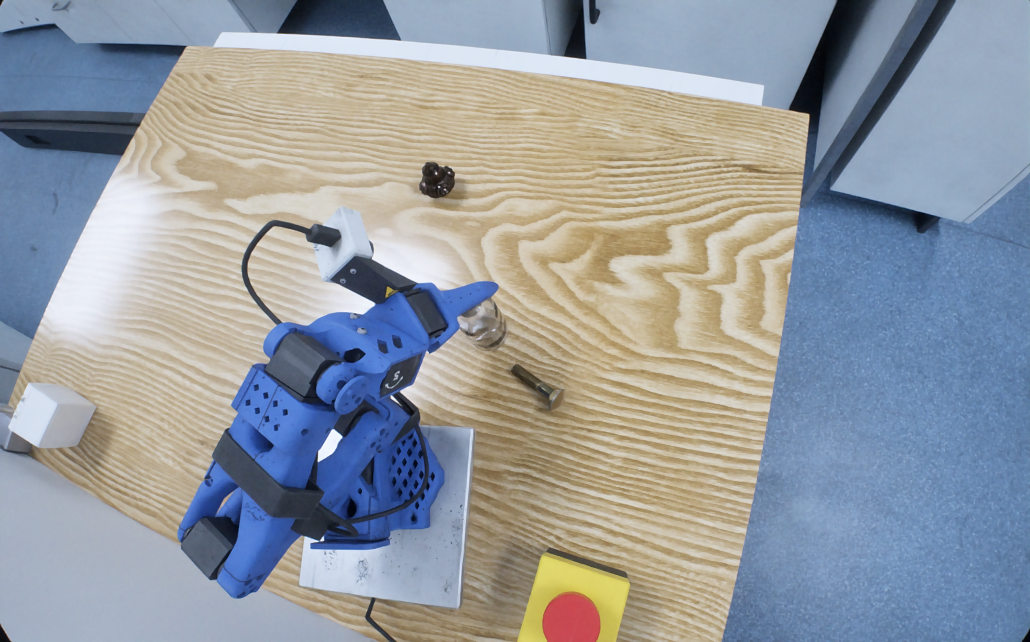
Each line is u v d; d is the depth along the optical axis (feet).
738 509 1.356
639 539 1.374
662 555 1.352
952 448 3.492
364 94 2.016
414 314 1.116
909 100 2.885
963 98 2.696
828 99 3.944
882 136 3.240
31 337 5.215
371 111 1.982
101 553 1.266
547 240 1.691
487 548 1.428
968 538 3.281
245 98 2.130
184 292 1.866
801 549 3.480
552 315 1.608
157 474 1.657
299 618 1.367
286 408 0.901
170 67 6.171
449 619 1.384
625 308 1.578
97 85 6.387
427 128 1.911
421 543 1.418
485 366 1.592
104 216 2.070
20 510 1.265
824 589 3.371
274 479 0.919
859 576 3.354
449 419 1.559
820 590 3.374
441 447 1.492
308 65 2.125
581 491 1.436
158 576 1.283
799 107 4.551
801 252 4.139
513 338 1.605
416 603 1.372
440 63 2.003
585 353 1.554
